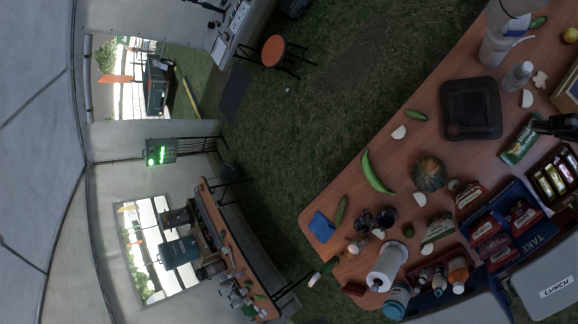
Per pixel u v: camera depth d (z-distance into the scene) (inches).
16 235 23.45
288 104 82.58
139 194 86.02
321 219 41.73
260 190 102.63
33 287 26.67
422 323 30.06
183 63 170.05
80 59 42.63
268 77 88.69
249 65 97.30
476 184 21.15
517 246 17.08
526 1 5.58
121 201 77.14
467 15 35.72
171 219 75.10
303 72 75.26
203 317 66.71
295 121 81.24
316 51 69.87
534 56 14.33
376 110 59.06
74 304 37.47
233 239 71.14
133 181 87.94
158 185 96.75
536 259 17.82
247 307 75.32
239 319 74.44
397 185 30.88
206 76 132.17
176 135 106.71
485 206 20.96
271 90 88.34
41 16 19.11
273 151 92.19
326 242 42.02
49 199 42.81
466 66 21.25
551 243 16.87
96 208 66.00
